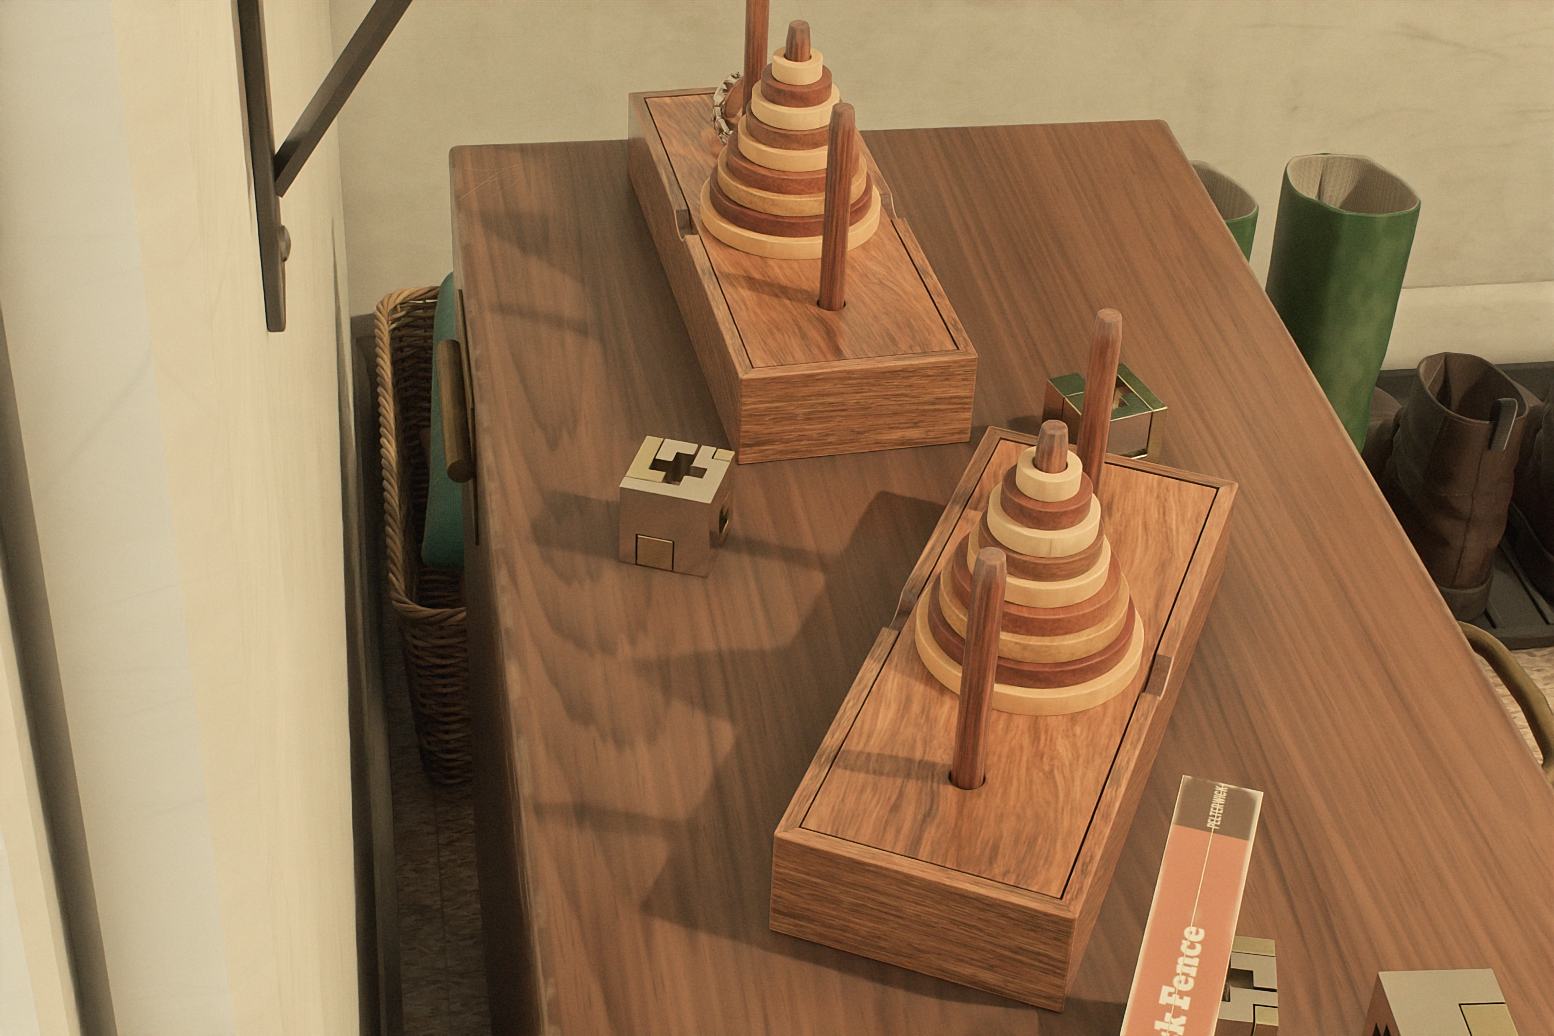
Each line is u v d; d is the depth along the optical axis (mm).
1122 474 1106
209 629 158
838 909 928
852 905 924
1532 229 2250
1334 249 1810
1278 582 1128
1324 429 1226
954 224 1369
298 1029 205
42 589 153
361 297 2115
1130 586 1043
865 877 914
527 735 1028
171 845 166
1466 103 2164
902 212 1378
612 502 1157
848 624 1093
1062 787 944
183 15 142
